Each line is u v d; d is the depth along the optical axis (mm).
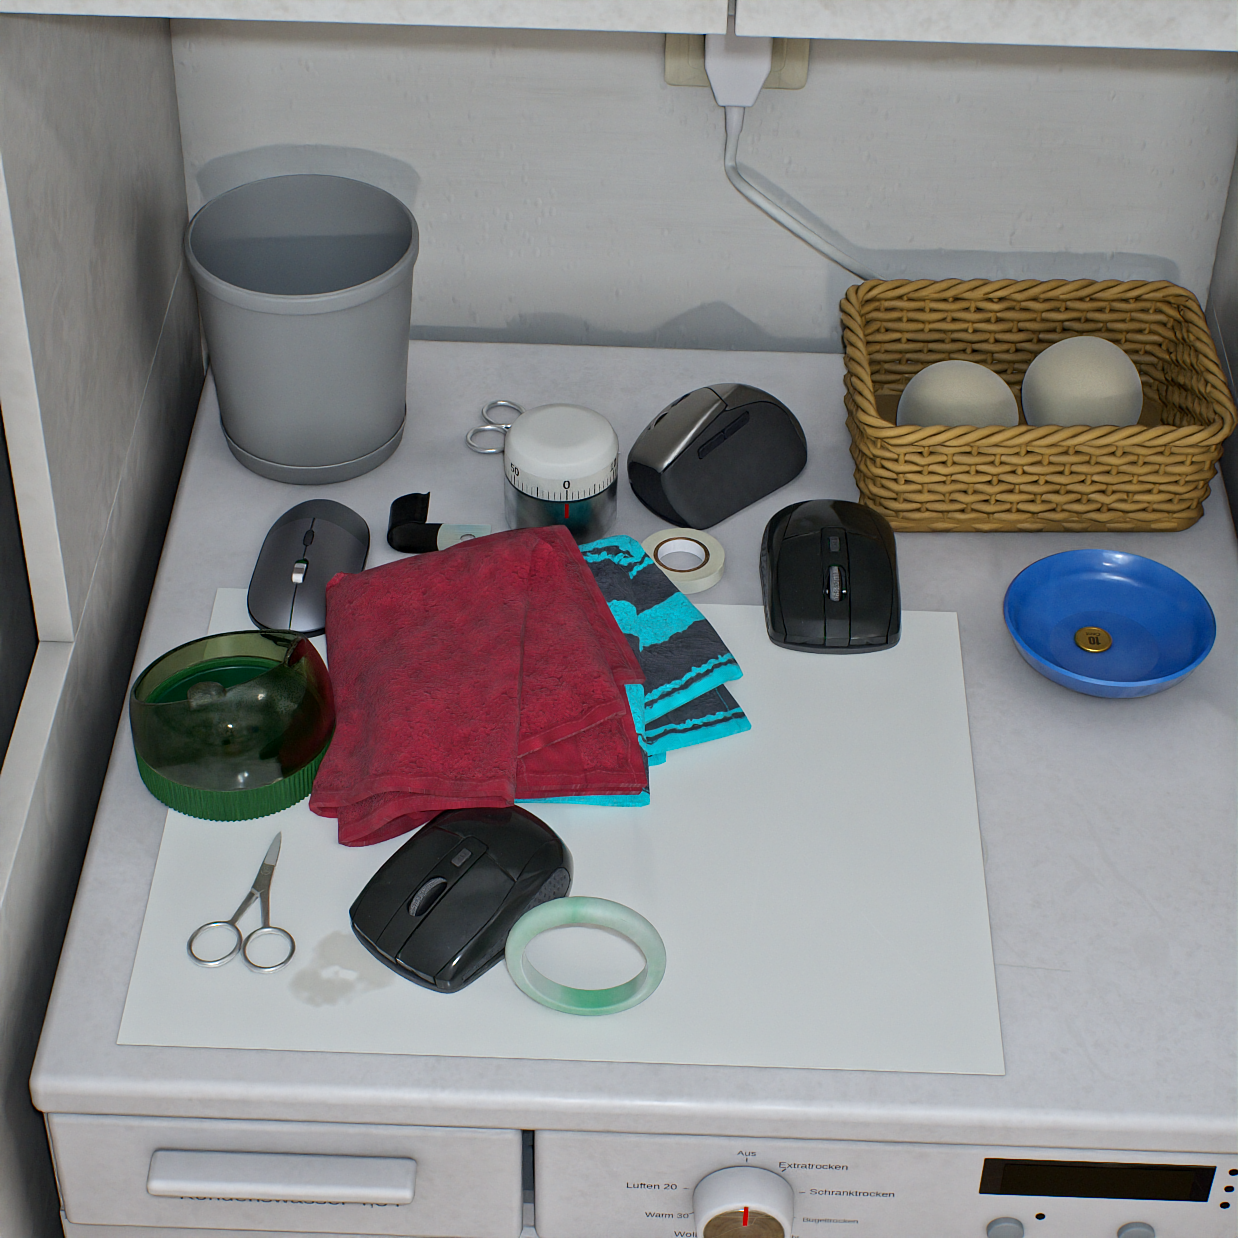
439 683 1293
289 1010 1204
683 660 1359
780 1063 1186
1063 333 1550
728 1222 1192
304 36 1516
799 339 1641
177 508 1482
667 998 1214
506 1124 1180
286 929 1242
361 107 1544
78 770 1331
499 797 1257
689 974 1225
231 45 1521
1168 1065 1191
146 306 1469
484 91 1535
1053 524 1473
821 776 1326
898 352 1557
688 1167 1202
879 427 1427
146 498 1488
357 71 1529
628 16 1062
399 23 1067
